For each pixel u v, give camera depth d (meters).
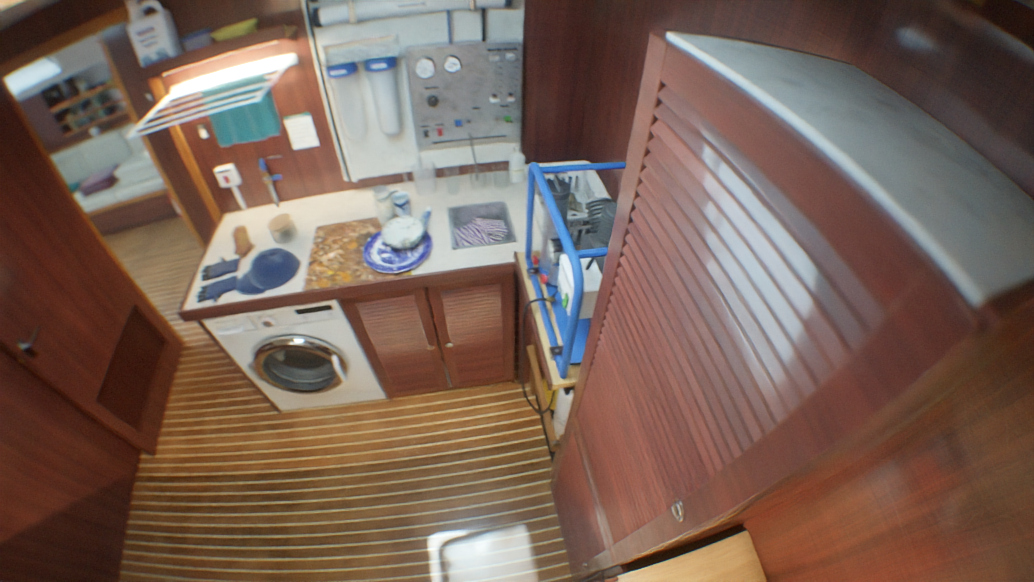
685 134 0.395
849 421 0.228
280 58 1.194
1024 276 0.156
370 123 1.483
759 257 0.313
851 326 0.230
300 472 1.727
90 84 2.422
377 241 1.451
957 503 0.349
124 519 1.369
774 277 0.298
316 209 1.608
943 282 0.155
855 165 0.216
